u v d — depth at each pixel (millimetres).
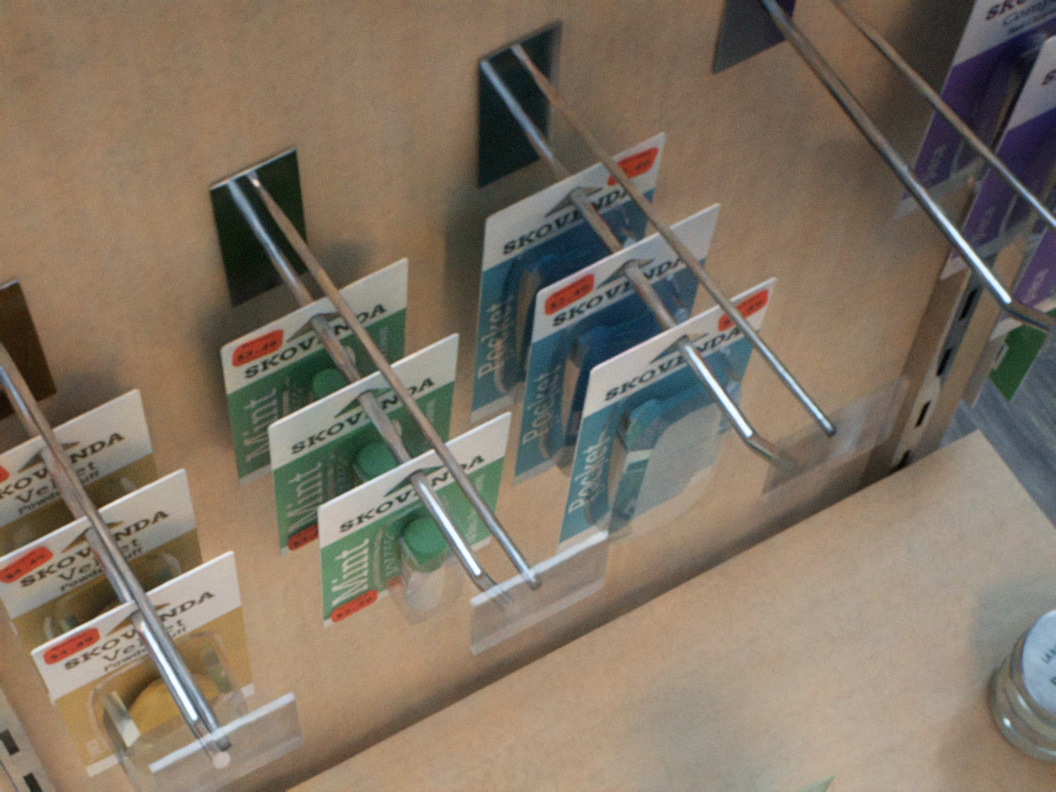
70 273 623
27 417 630
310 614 922
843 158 808
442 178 680
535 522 960
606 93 686
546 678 1061
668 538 1064
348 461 670
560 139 696
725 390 622
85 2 530
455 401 818
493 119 663
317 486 676
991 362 1064
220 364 709
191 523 651
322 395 667
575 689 1058
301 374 672
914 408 1038
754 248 835
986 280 633
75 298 635
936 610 1065
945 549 1078
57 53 541
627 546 1045
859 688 1050
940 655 1055
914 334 997
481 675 1098
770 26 698
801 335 932
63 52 542
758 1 680
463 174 684
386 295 652
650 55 680
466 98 649
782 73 731
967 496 1089
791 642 1062
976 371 1082
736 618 1068
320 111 617
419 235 702
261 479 793
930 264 936
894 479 1095
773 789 1031
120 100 569
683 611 1071
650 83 694
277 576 872
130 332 666
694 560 1112
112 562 610
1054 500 2046
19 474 633
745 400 962
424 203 687
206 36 564
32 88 547
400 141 651
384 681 1035
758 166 780
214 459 762
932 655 1055
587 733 1048
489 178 691
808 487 1104
